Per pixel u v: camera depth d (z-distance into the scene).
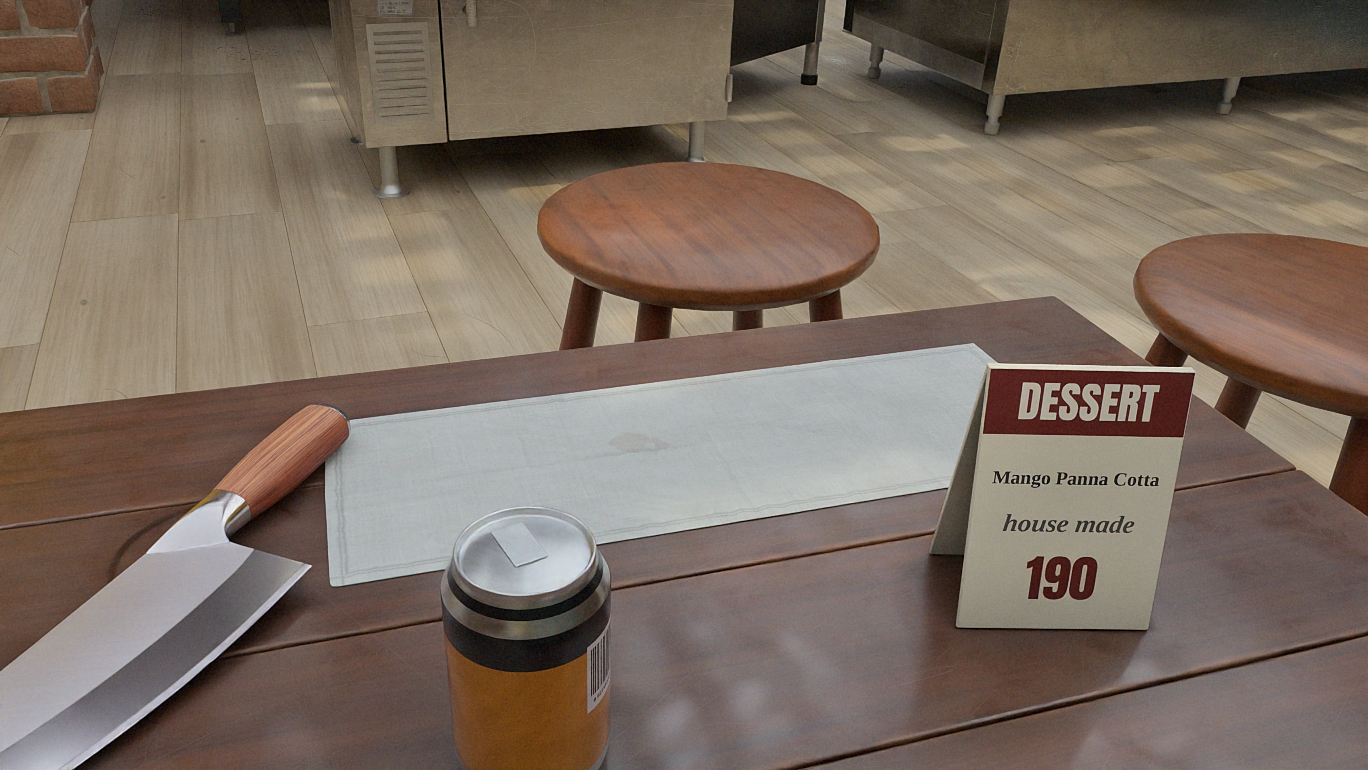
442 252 2.079
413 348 1.737
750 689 0.510
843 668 0.524
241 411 0.708
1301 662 0.539
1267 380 0.815
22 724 0.470
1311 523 0.642
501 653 0.396
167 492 0.628
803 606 0.562
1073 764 0.478
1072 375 0.511
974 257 2.154
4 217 2.153
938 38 2.952
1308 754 0.487
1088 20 2.771
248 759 0.464
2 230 2.096
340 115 2.846
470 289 1.939
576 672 0.410
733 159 2.643
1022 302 0.901
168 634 0.515
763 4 2.950
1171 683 0.523
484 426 0.701
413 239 2.130
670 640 0.536
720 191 1.088
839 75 3.423
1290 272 0.957
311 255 2.045
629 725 0.488
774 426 0.713
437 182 2.422
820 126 2.918
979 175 2.604
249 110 2.856
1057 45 2.773
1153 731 0.496
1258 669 0.534
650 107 2.414
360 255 2.053
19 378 1.611
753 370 0.780
